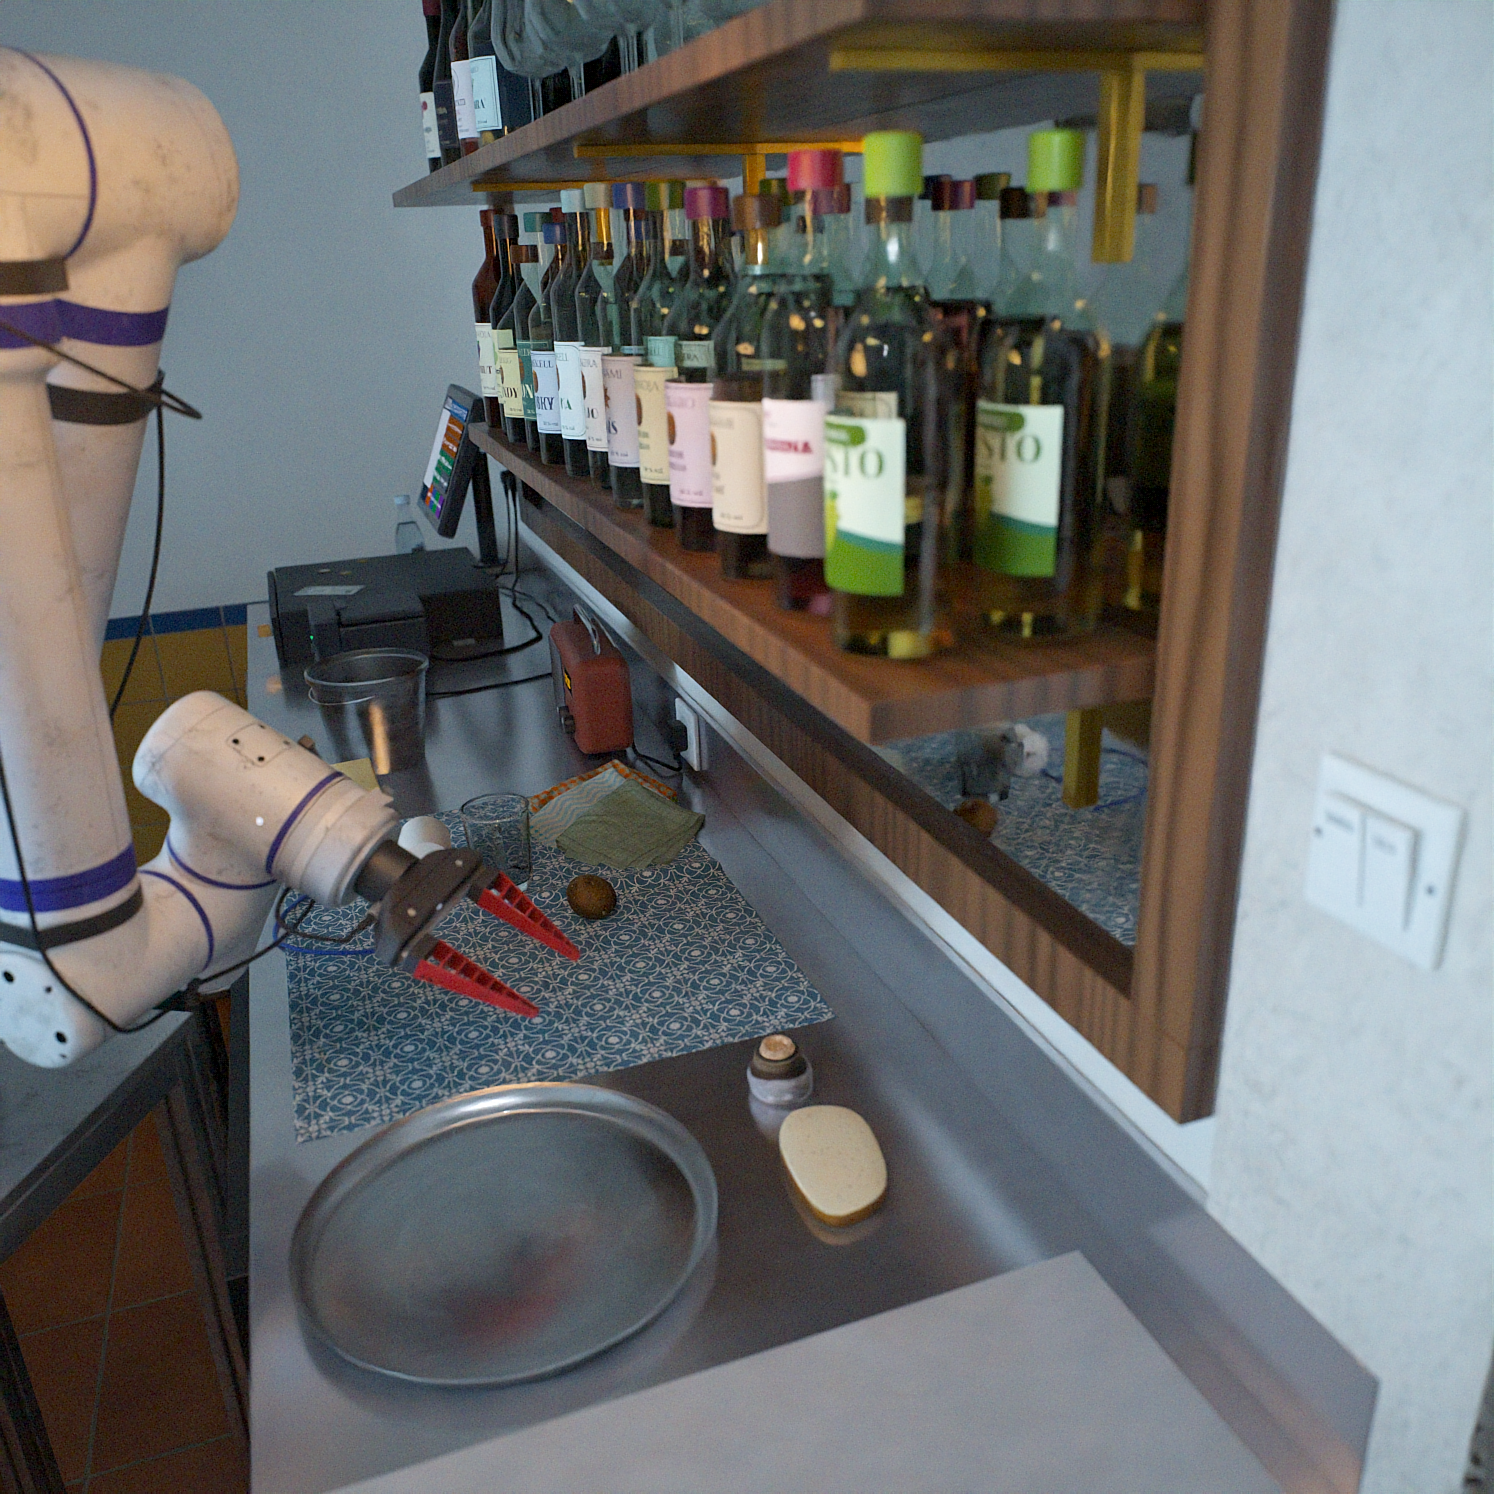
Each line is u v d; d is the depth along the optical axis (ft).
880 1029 4.024
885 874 4.231
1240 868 2.544
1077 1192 3.271
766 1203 3.312
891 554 2.433
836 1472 2.576
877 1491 2.534
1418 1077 2.141
